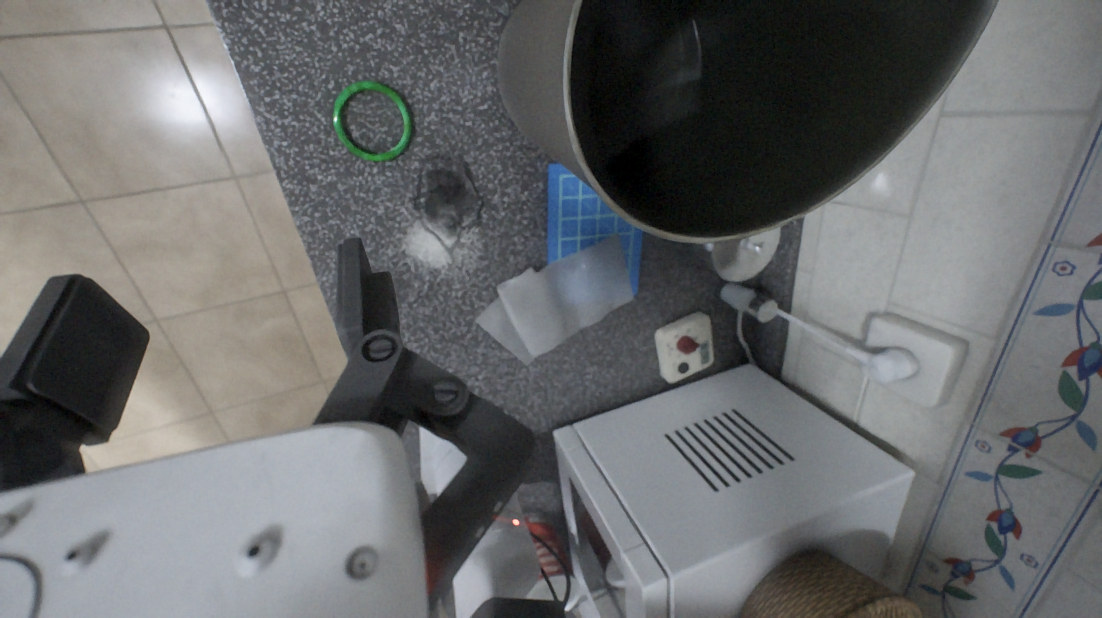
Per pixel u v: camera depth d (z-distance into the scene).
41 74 0.996
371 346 0.119
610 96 0.410
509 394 0.624
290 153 0.427
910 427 0.541
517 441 0.111
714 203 0.309
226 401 1.403
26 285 1.134
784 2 0.344
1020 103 0.381
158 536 0.080
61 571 0.076
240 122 1.132
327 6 0.393
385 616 0.075
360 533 0.083
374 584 0.078
